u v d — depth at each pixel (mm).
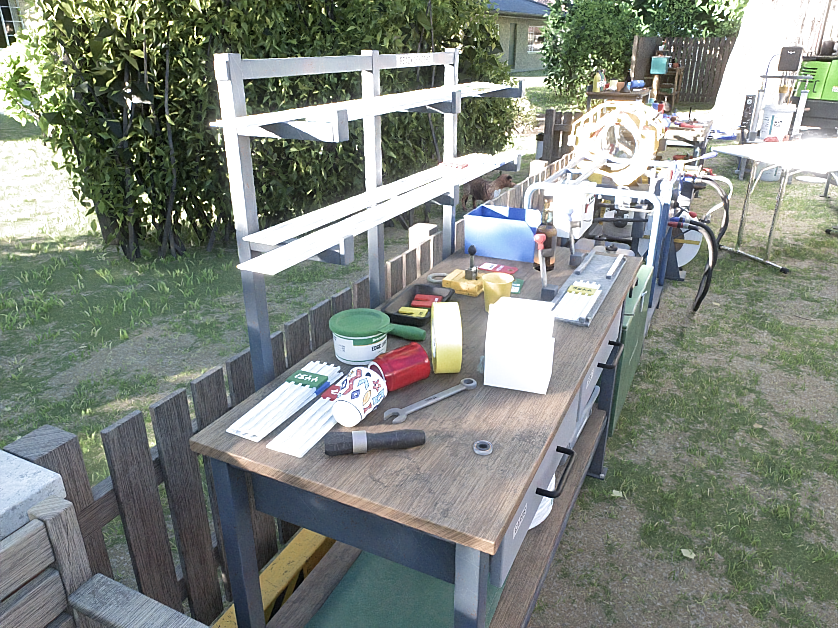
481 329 1469
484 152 6618
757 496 2104
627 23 14920
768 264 4266
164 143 4458
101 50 4000
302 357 1781
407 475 976
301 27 4612
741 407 2620
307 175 4389
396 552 1044
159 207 4163
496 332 1190
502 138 6639
